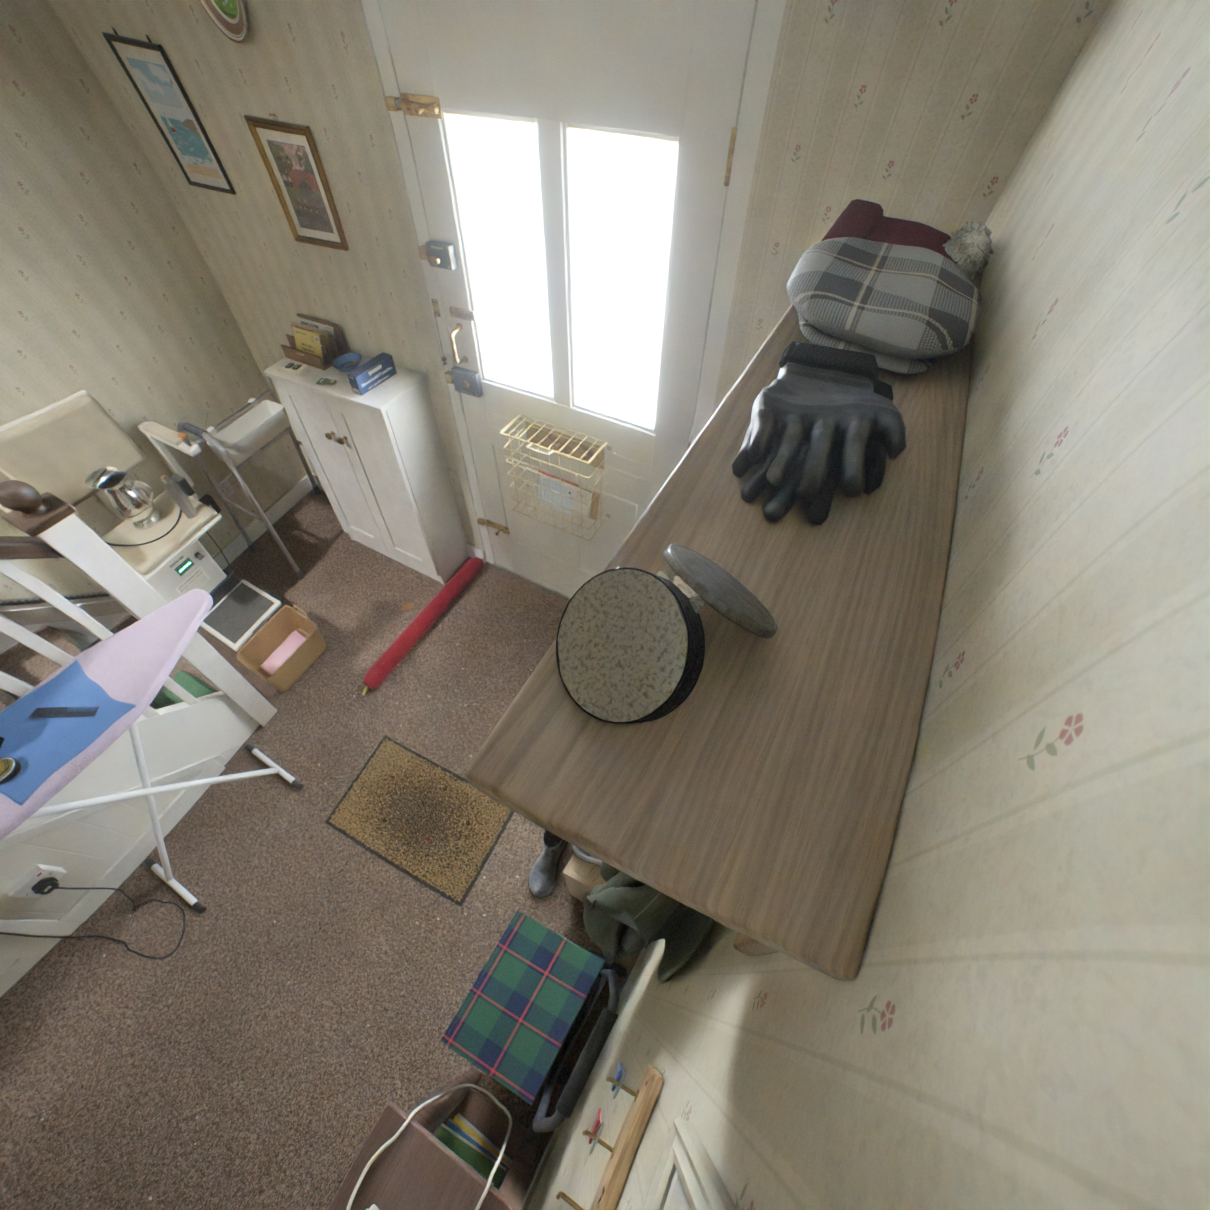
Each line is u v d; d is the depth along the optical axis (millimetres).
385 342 1860
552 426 1799
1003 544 269
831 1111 185
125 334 1863
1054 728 162
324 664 2337
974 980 146
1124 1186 93
